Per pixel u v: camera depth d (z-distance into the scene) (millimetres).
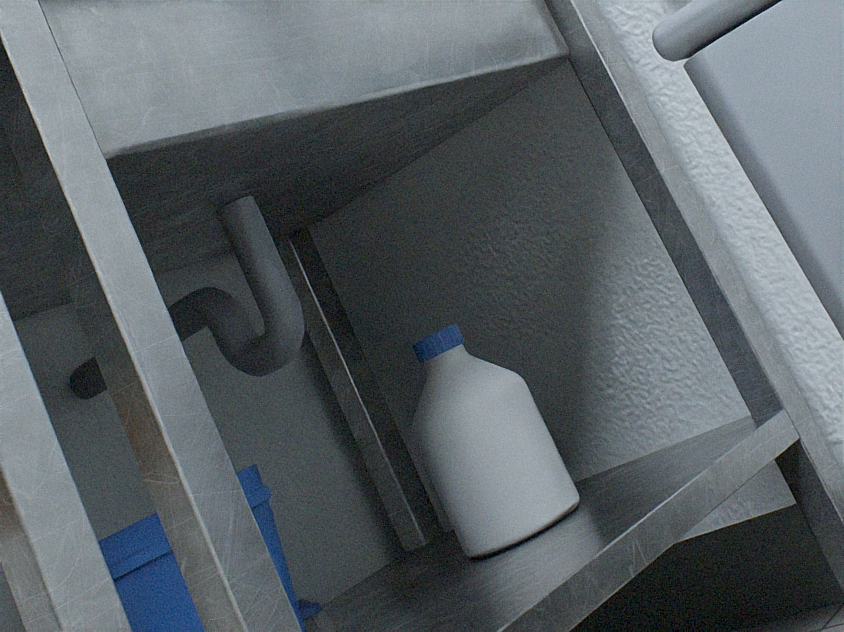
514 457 1202
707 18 803
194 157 979
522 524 1184
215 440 798
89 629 693
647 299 1388
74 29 903
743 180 1304
